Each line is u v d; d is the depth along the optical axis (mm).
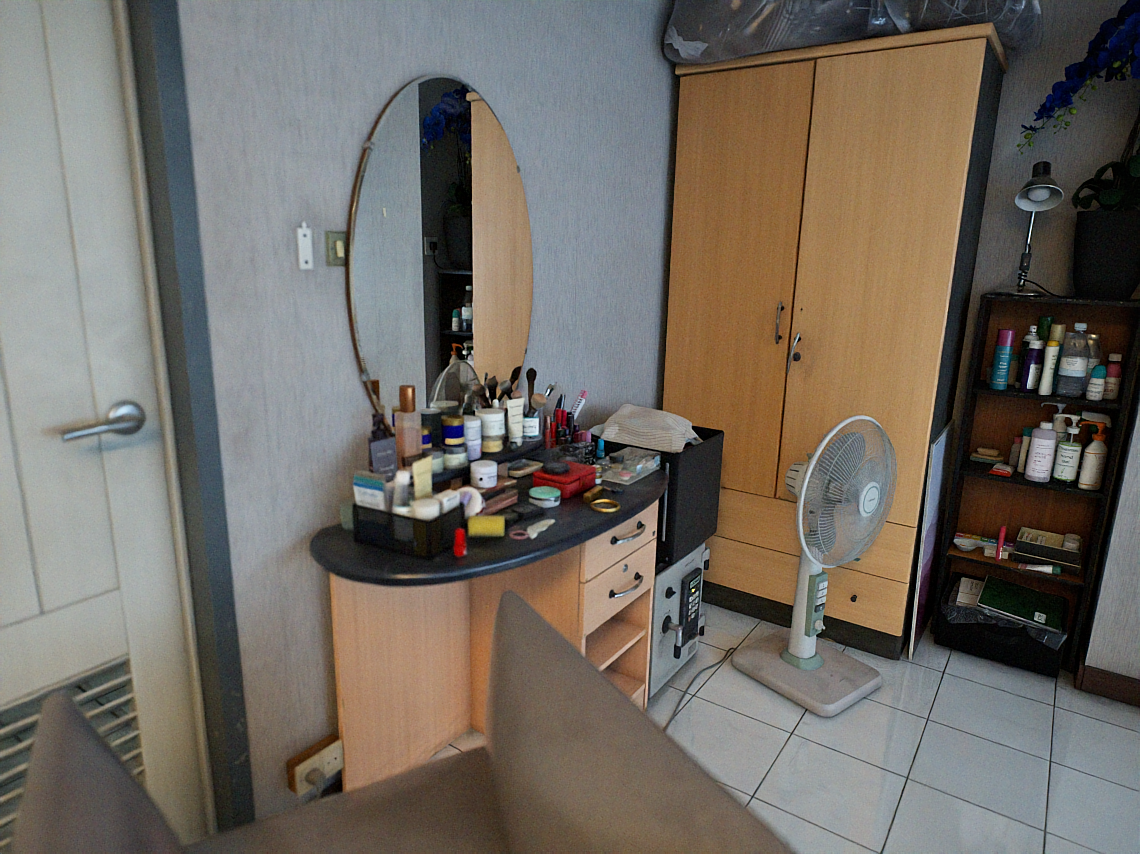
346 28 1427
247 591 1436
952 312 2218
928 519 2352
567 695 1005
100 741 915
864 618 2436
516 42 1830
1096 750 1997
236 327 1333
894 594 2365
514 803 968
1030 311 2432
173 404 1315
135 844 769
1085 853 1650
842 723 2089
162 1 1144
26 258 1132
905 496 2290
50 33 1109
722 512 2665
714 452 2215
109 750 912
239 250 1316
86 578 1275
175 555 1396
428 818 1061
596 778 879
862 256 2234
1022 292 2274
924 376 2196
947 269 2110
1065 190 2337
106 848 742
